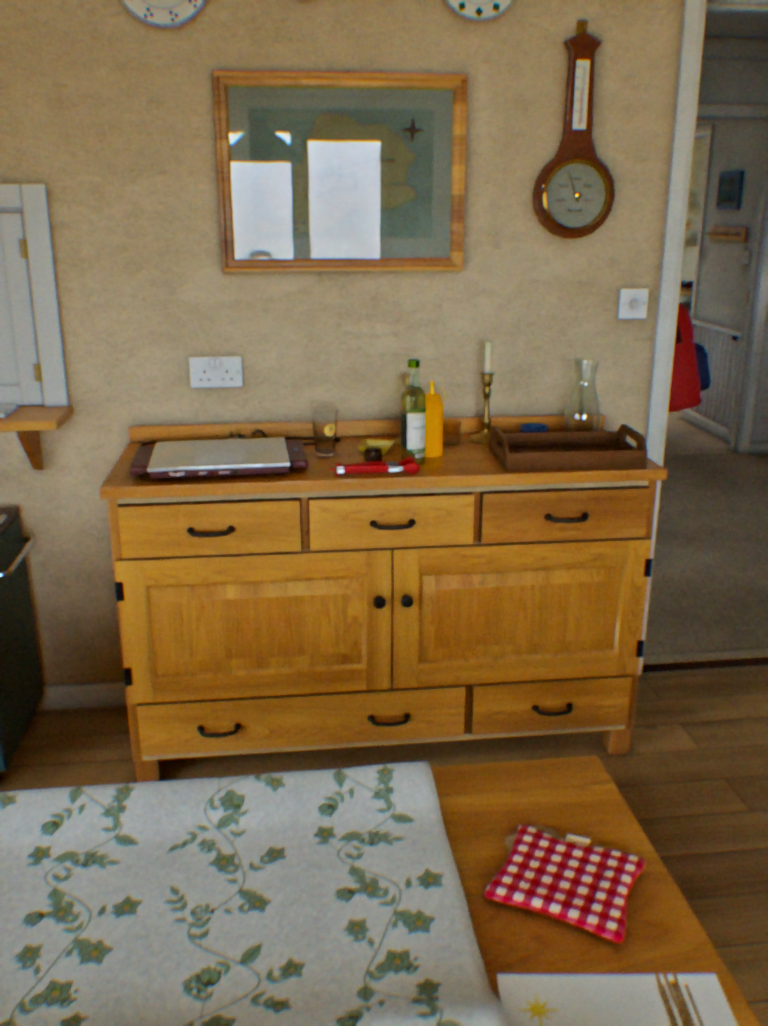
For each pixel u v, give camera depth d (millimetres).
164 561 2171
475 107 2373
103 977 836
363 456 2361
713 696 2821
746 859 2099
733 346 5949
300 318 2490
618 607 2360
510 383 2616
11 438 2499
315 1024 760
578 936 897
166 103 2285
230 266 2409
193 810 1056
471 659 2354
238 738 2345
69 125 2274
